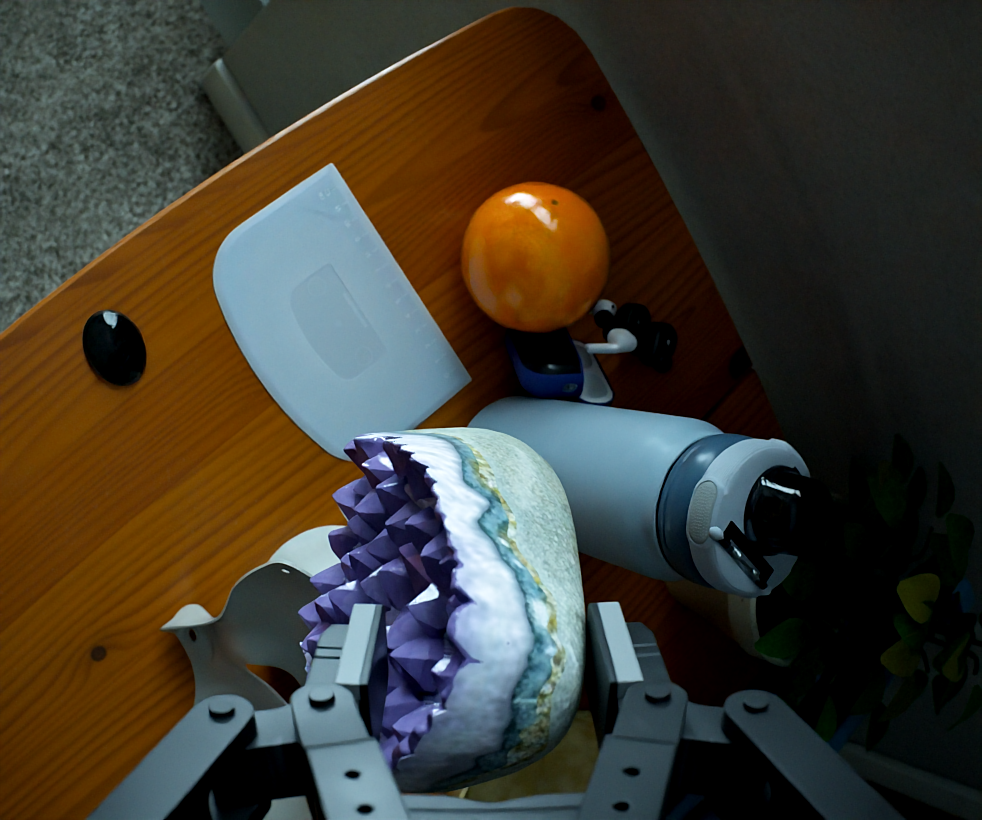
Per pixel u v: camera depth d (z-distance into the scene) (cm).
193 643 41.8
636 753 13.0
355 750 13.1
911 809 228.6
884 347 51.4
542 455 41.0
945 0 32.2
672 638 59.1
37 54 96.2
